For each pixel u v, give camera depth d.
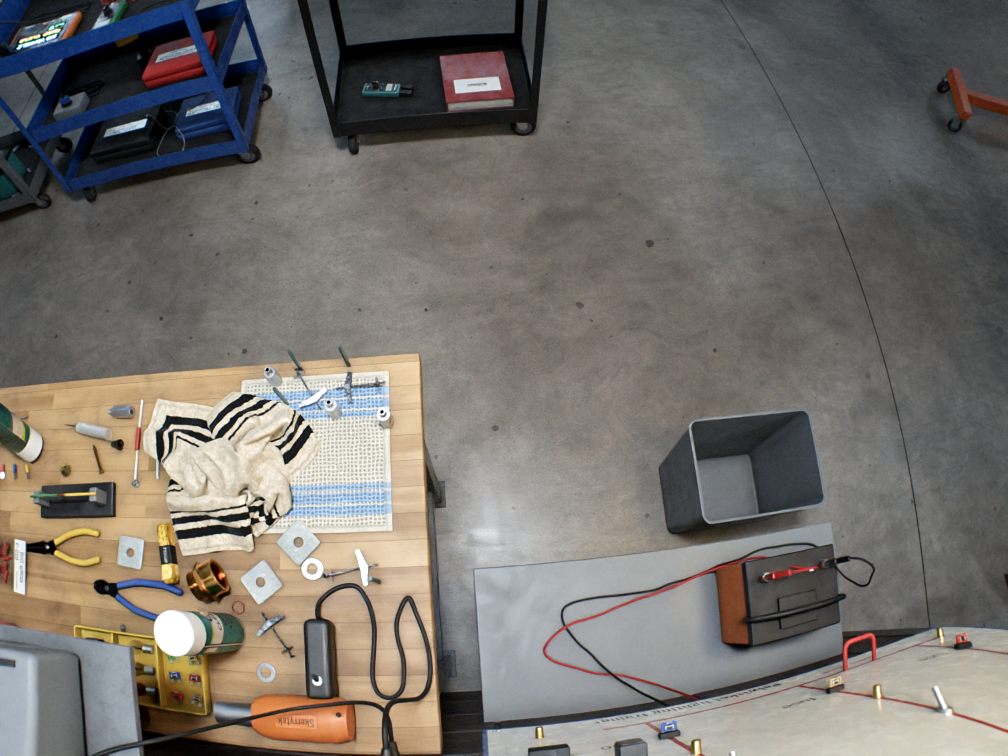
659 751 0.549
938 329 1.973
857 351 1.943
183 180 2.274
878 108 2.446
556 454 1.838
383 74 2.274
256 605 0.841
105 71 1.938
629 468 1.817
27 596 0.829
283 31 2.625
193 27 1.535
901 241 2.127
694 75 2.452
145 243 2.165
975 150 2.373
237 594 0.847
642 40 2.543
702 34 2.583
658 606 1.183
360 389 0.960
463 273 2.069
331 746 0.763
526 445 1.850
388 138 2.306
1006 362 1.914
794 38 2.628
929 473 1.763
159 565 0.860
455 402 1.904
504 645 1.164
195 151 2.093
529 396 1.906
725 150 2.277
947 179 2.282
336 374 0.969
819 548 1.047
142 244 2.164
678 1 2.697
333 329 2.003
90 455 0.927
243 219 2.182
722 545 1.224
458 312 2.016
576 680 1.133
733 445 1.707
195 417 0.945
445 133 2.308
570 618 1.181
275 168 2.270
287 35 2.609
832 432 1.836
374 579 0.801
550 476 1.814
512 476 1.817
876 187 2.234
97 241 2.185
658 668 1.134
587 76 2.432
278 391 0.898
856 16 2.783
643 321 1.994
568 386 1.916
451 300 2.033
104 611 0.829
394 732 0.773
